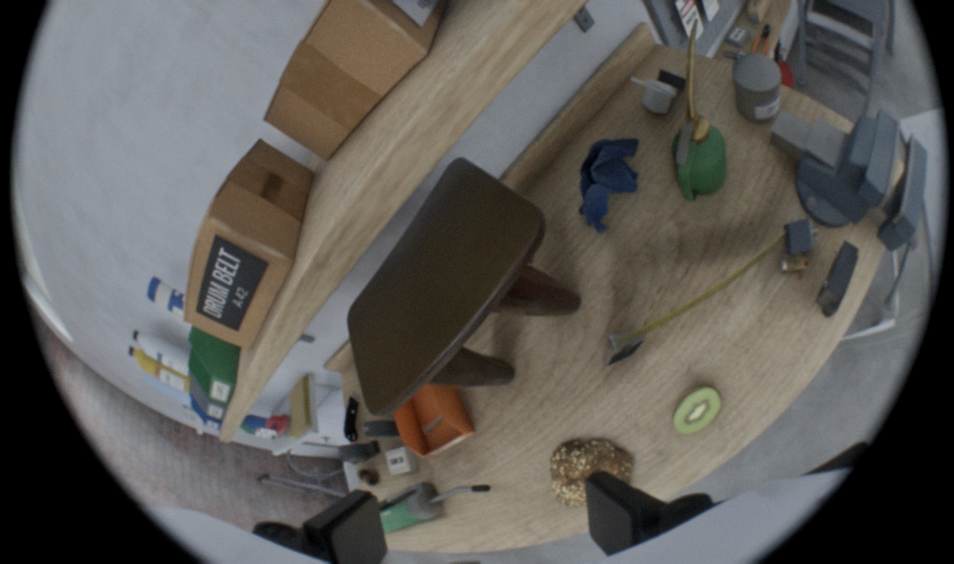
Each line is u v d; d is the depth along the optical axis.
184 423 0.722
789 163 0.239
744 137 0.308
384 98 0.195
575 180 0.512
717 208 0.306
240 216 0.153
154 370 0.304
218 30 0.264
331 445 1.083
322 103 0.194
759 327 0.196
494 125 0.515
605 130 0.516
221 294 0.149
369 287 0.401
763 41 0.500
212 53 0.276
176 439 0.553
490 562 0.542
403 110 0.142
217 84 0.302
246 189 0.176
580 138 0.552
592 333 0.352
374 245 0.554
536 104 0.522
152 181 0.299
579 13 0.446
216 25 0.259
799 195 0.209
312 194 0.227
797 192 0.214
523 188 0.581
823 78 0.655
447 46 0.151
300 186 0.243
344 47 0.162
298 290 0.146
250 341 0.179
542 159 0.561
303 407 0.589
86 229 0.206
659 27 0.510
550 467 0.249
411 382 0.251
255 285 0.158
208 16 0.245
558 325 0.394
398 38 0.160
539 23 0.120
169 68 0.245
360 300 0.399
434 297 0.297
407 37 0.161
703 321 0.255
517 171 0.554
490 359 0.357
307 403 0.604
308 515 0.823
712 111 0.365
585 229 0.449
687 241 0.320
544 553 0.497
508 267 0.248
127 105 0.217
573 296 0.367
